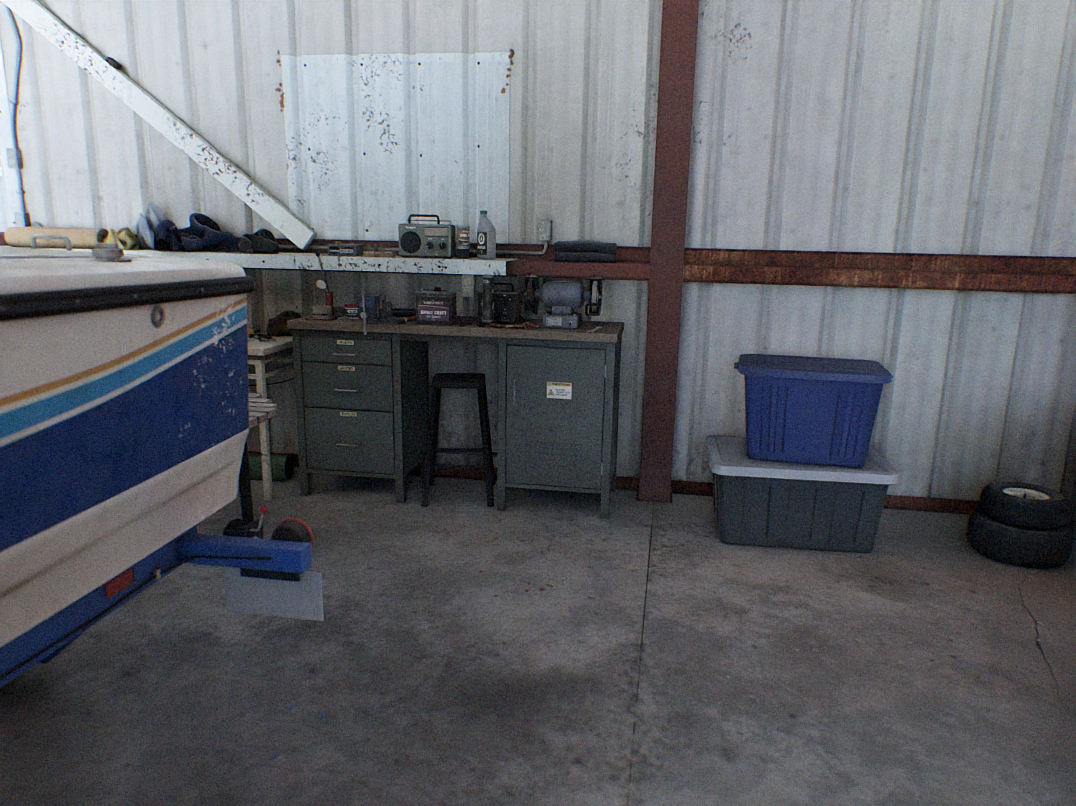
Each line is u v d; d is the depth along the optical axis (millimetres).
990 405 3860
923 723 2247
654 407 3920
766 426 3426
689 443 4150
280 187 4193
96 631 2656
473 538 3510
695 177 3842
